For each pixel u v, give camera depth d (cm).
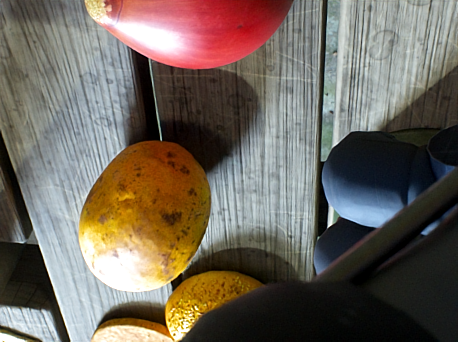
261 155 38.1
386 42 32.6
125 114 37.7
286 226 41.4
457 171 5.3
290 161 38.1
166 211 34.5
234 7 24.8
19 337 52.9
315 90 34.9
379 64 33.4
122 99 37.0
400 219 5.0
